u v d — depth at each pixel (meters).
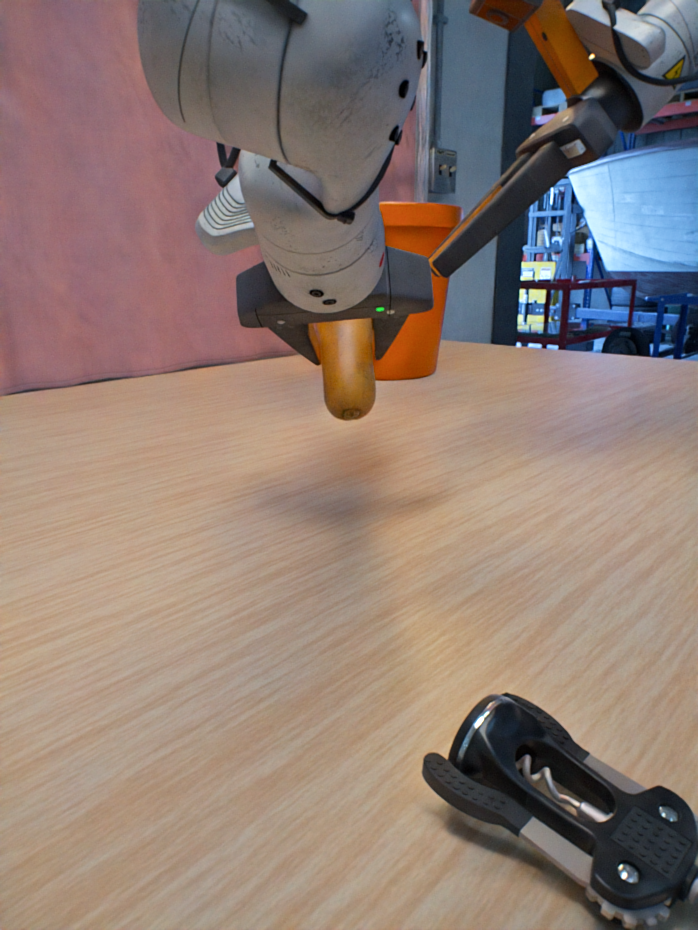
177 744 0.270
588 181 6.809
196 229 0.407
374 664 0.323
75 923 0.197
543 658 0.326
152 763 0.260
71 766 0.259
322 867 0.214
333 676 0.314
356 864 0.215
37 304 1.034
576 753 0.239
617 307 8.327
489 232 0.566
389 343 0.566
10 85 0.946
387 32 0.217
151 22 0.226
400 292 0.447
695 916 0.197
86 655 0.333
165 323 1.205
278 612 0.372
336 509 0.528
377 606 0.378
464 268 1.995
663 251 6.160
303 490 0.573
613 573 0.415
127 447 0.714
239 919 0.198
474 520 0.502
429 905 0.201
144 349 1.174
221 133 0.250
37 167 0.993
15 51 0.942
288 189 0.306
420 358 1.102
